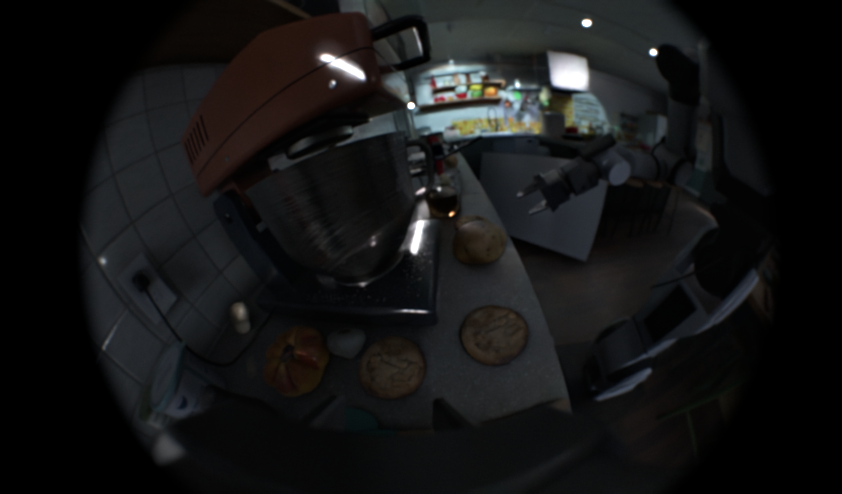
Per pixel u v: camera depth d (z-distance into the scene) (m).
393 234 0.202
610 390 0.255
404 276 0.241
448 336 0.206
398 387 0.156
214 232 0.258
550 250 1.508
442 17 1.046
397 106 0.180
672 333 0.139
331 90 0.095
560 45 1.360
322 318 0.231
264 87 0.084
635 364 0.209
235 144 0.113
